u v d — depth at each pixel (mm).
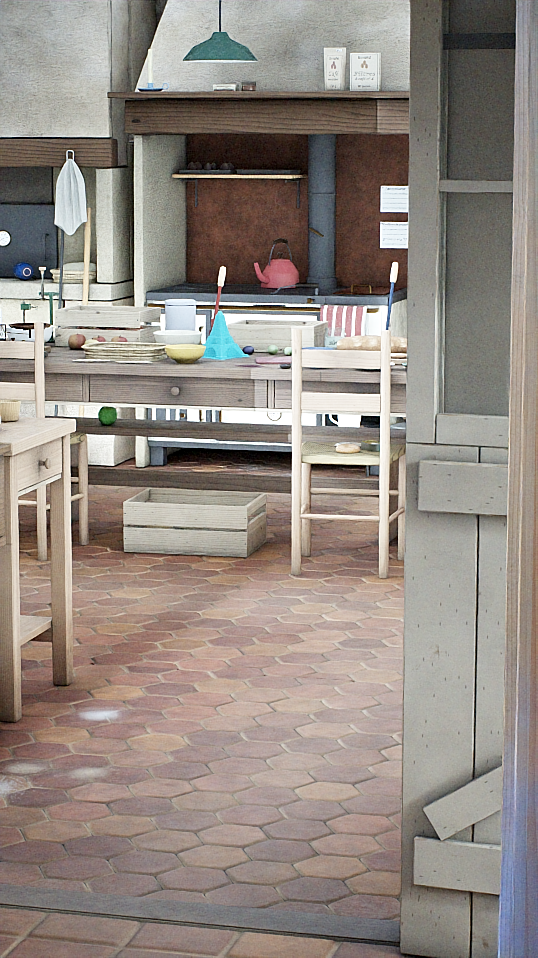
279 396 8338
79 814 5403
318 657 7009
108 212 10705
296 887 4885
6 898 4797
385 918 4696
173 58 10598
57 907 4743
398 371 8227
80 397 8542
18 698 6239
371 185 11105
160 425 9122
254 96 10269
